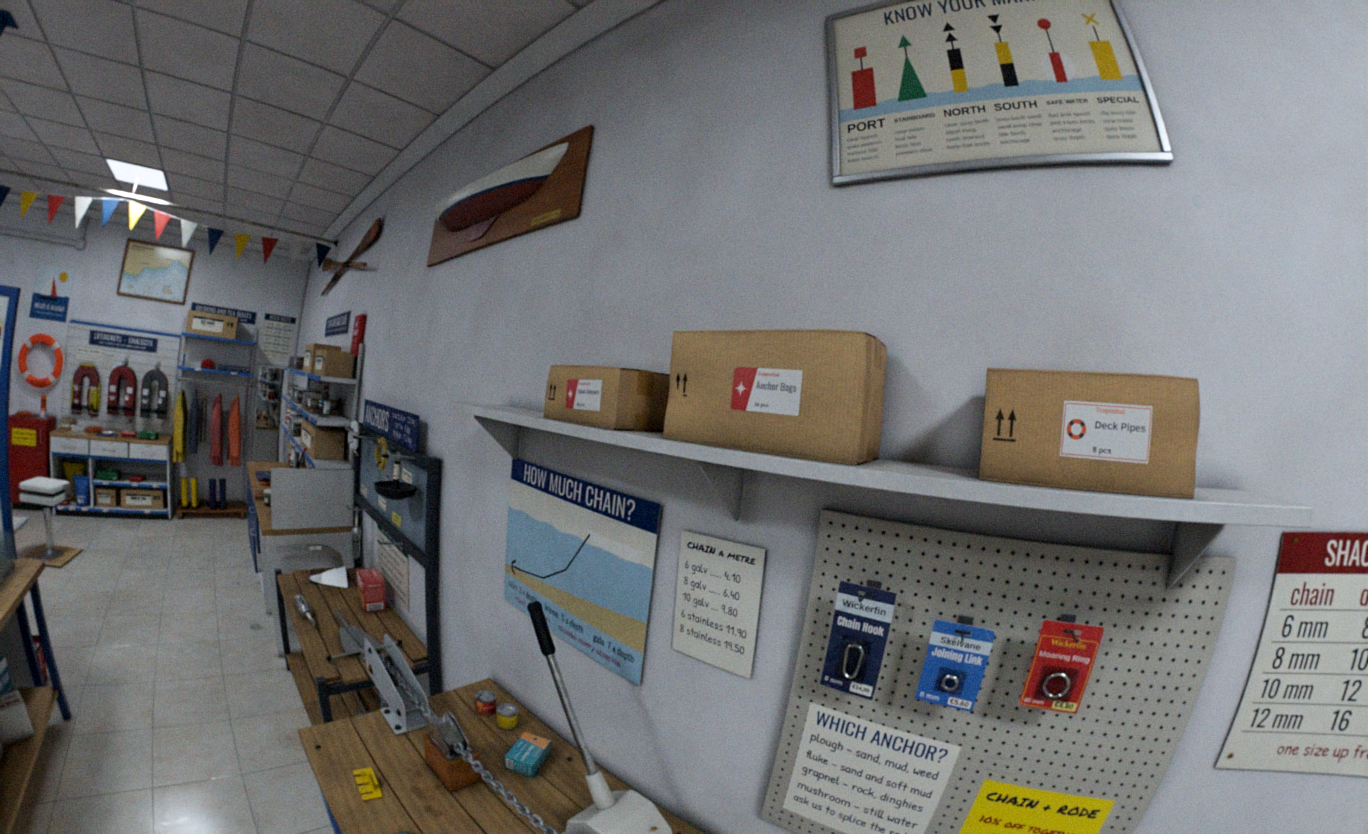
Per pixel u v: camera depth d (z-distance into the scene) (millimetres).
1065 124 579
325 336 3626
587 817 723
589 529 1189
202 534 3304
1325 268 274
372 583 1988
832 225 868
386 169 2687
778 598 858
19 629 715
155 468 3430
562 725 1213
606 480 1181
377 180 2844
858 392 637
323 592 2017
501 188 1552
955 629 625
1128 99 496
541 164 1462
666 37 1227
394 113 2048
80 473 2574
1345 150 219
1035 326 623
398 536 1955
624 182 1258
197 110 1646
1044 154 607
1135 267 515
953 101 712
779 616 851
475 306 1718
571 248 1372
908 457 741
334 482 2511
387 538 2171
